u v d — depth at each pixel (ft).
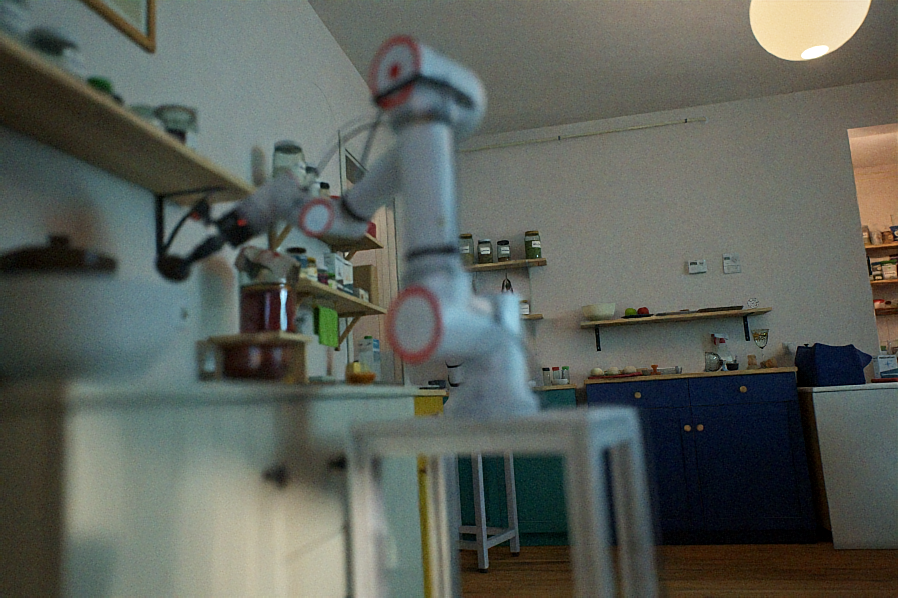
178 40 6.319
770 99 13.991
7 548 2.179
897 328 18.553
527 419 3.293
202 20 6.783
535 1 10.107
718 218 13.888
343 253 10.267
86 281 2.585
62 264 3.741
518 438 3.311
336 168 10.326
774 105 13.960
